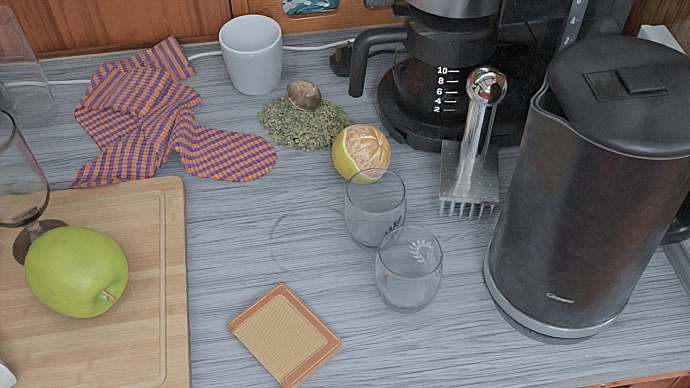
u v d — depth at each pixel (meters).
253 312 0.714
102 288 0.652
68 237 0.655
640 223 0.556
